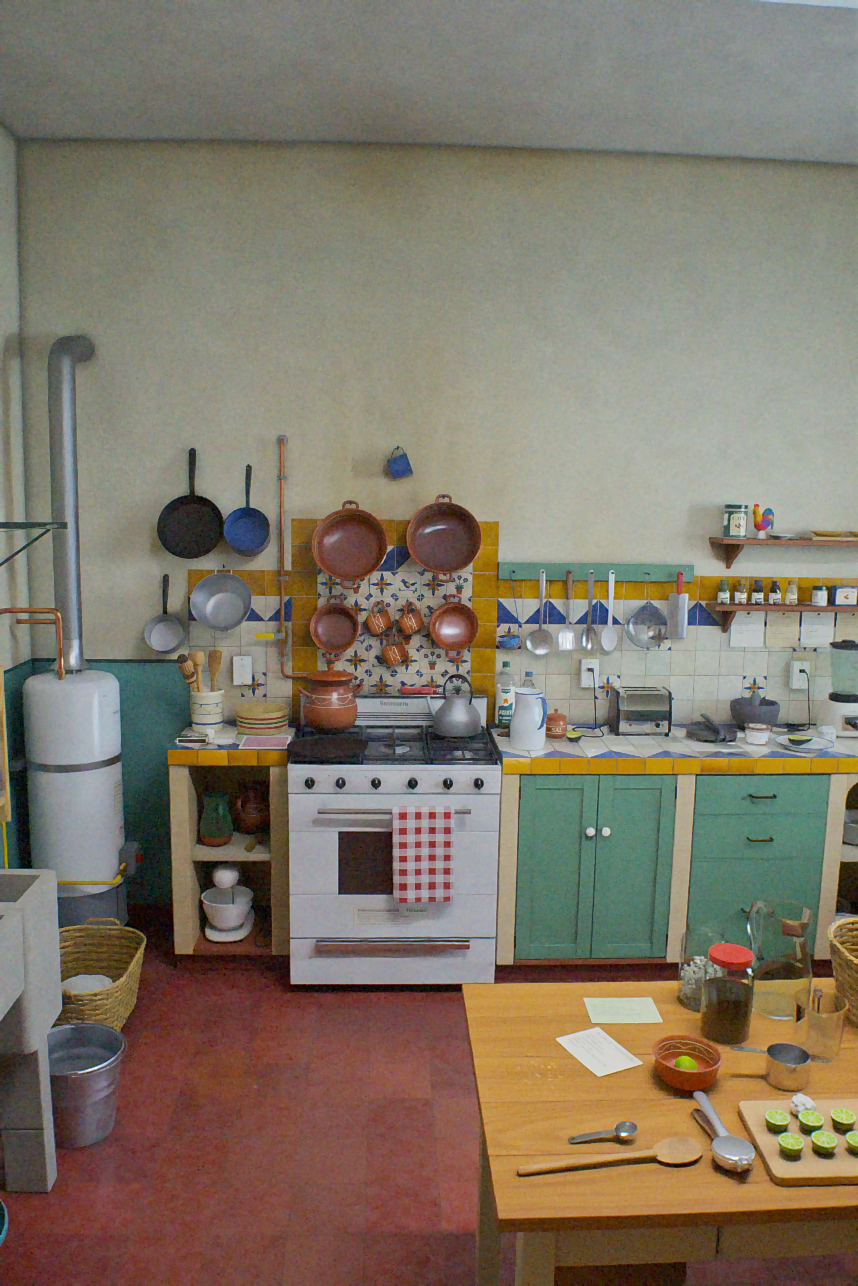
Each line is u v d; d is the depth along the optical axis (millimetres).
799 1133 1654
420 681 4122
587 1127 1702
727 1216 1494
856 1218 1505
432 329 3920
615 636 4082
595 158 3848
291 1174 2672
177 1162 2707
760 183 3885
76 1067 2939
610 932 3765
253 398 3931
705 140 3687
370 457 3983
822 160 3856
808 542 3932
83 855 3748
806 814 3722
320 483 3990
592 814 3686
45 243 3811
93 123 3590
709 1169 1590
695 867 3733
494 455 4001
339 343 3913
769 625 4141
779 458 4049
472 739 3971
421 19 2771
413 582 4061
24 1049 2336
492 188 3849
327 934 3612
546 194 3861
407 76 3170
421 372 3942
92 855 3765
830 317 3973
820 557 4116
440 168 3831
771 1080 1825
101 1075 2735
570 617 4108
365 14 2745
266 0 2664
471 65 3078
